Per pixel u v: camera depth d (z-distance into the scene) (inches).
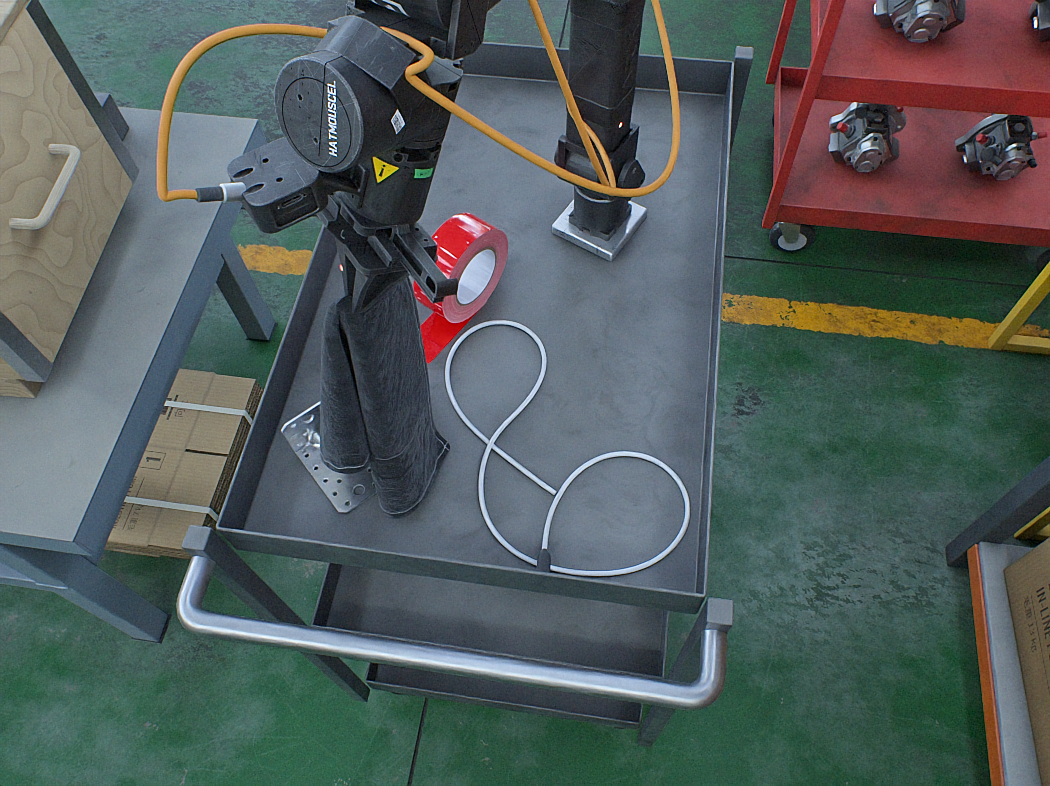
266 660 60.37
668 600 29.09
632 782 55.79
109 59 93.15
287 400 34.75
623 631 42.77
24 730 58.47
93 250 45.44
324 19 95.53
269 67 91.76
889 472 66.23
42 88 40.50
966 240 77.38
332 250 38.04
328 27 18.59
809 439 67.84
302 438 33.14
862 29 64.95
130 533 62.93
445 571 30.09
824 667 59.07
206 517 63.75
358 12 19.59
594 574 30.60
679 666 34.06
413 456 30.41
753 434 68.20
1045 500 51.21
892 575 62.17
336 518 32.13
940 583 61.78
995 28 64.58
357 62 17.89
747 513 64.87
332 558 30.81
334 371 26.86
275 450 33.63
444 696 52.84
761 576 62.40
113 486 42.89
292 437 32.70
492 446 33.26
